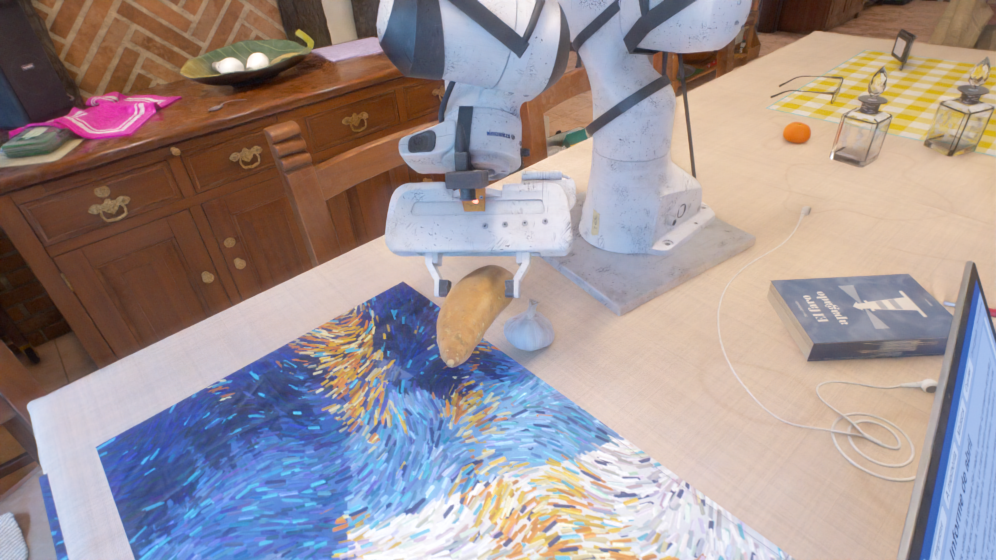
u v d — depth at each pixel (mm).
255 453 564
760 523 473
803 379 603
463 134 521
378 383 635
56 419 614
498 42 476
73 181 1227
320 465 547
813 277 753
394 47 471
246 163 1480
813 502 486
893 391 582
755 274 766
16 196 1166
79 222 1265
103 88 1741
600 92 706
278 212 1602
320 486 528
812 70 1523
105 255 1330
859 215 879
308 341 704
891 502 481
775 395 587
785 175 1009
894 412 560
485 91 547
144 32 1758
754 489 499
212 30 1889
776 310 696
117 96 1514
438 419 587
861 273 754
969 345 373
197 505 518
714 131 1201
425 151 569
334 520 498
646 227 775
